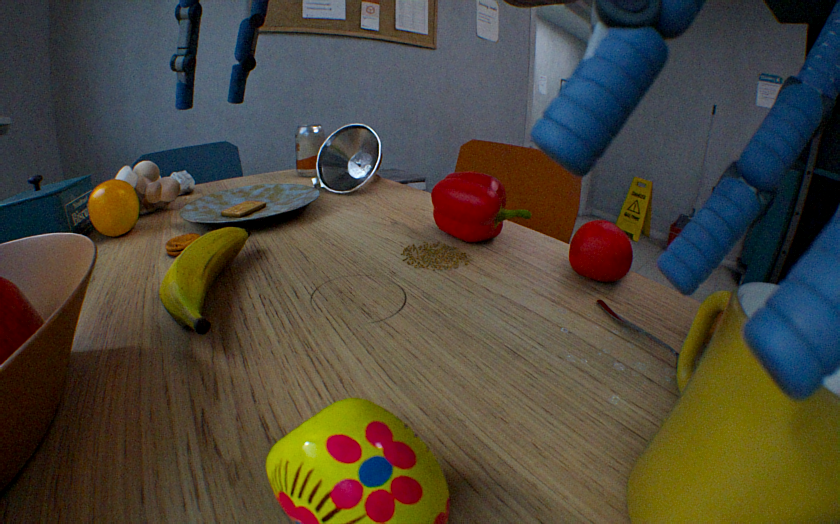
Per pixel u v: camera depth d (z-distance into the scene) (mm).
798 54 1149
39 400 81
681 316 226
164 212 470
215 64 1070
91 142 883
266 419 143
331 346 199
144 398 139
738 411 55
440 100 1766
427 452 88
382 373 179
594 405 152
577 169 60
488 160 885
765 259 309
